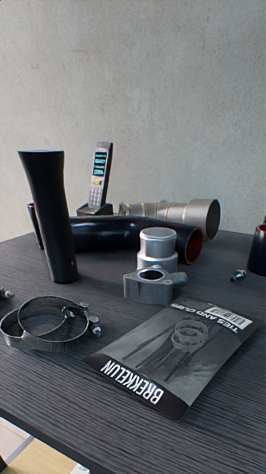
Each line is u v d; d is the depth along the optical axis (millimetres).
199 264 551
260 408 261
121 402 267
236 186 739
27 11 742
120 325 373
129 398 271
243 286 472
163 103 714
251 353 327
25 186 1092
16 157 1034
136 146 805
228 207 778
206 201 600
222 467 215
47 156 360
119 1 642
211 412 257
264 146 664
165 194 843
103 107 790
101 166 783
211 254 598
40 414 254
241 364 311
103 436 236
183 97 687
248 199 743
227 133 685
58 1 696
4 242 661
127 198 911
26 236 701
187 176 784
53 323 377
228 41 595
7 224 1271
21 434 1145
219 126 685
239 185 735
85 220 560
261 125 646
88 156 894
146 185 855
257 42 576
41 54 791
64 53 761
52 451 868
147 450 226
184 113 704
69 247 446
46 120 895
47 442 250
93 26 695
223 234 721
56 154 367
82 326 371
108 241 575
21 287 466
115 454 223
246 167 705
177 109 707
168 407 242
